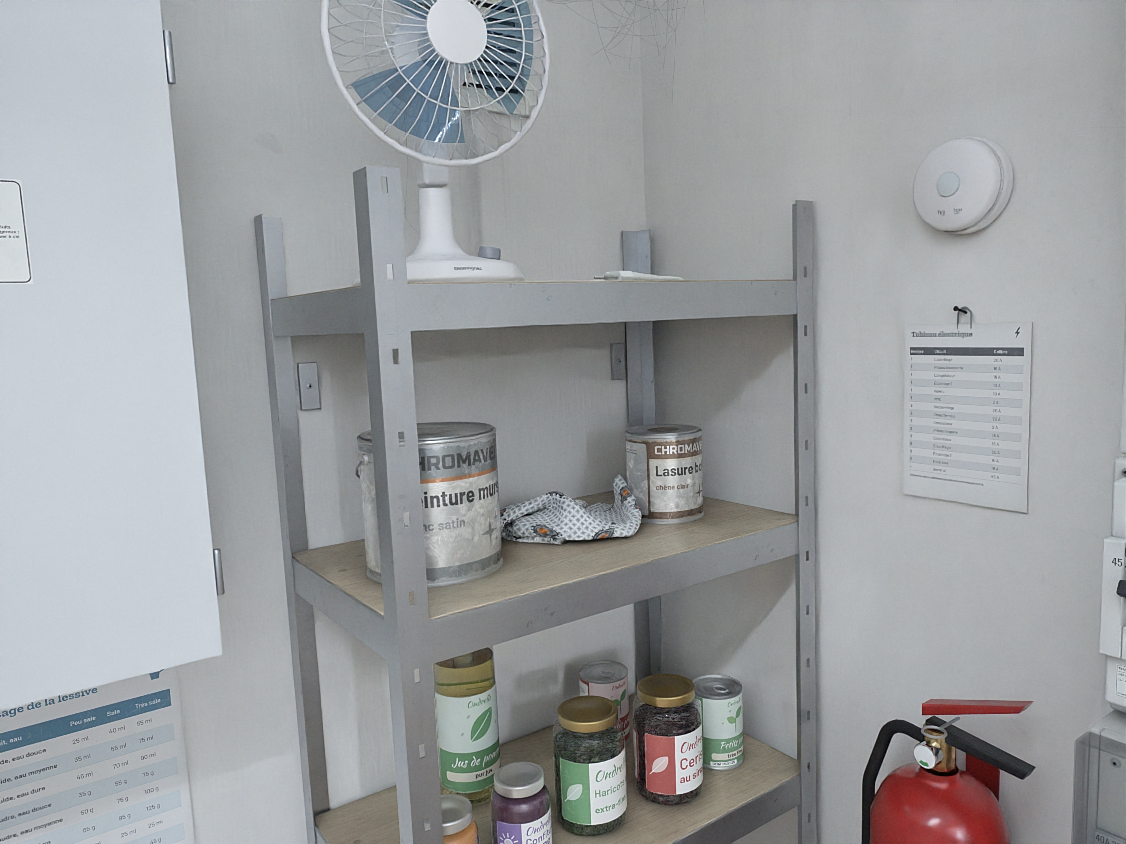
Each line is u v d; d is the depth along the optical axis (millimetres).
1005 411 924
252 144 1005
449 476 887
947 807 892
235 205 999
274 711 1072
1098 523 863
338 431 1095
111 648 747
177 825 1008
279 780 1083
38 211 691
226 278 999
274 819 1083
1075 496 879
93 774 950
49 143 692
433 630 800
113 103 717
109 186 720
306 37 1033
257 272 1020
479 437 907
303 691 1054
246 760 1056
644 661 1438
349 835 1057
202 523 785
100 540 736
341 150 1069
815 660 1152
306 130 1042
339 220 1075
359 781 1149
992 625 967
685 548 1003
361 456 905
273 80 1014
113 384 733
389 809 1111
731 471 1278
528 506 1061
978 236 933
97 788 953
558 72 1255
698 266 1290
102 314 724
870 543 1090
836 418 1112
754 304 1030
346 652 1124
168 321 755
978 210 894
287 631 1074
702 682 1213
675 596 1415
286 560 1048
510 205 1223
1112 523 738
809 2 1079
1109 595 733
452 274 877
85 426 723
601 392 1349
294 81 1029
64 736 930
